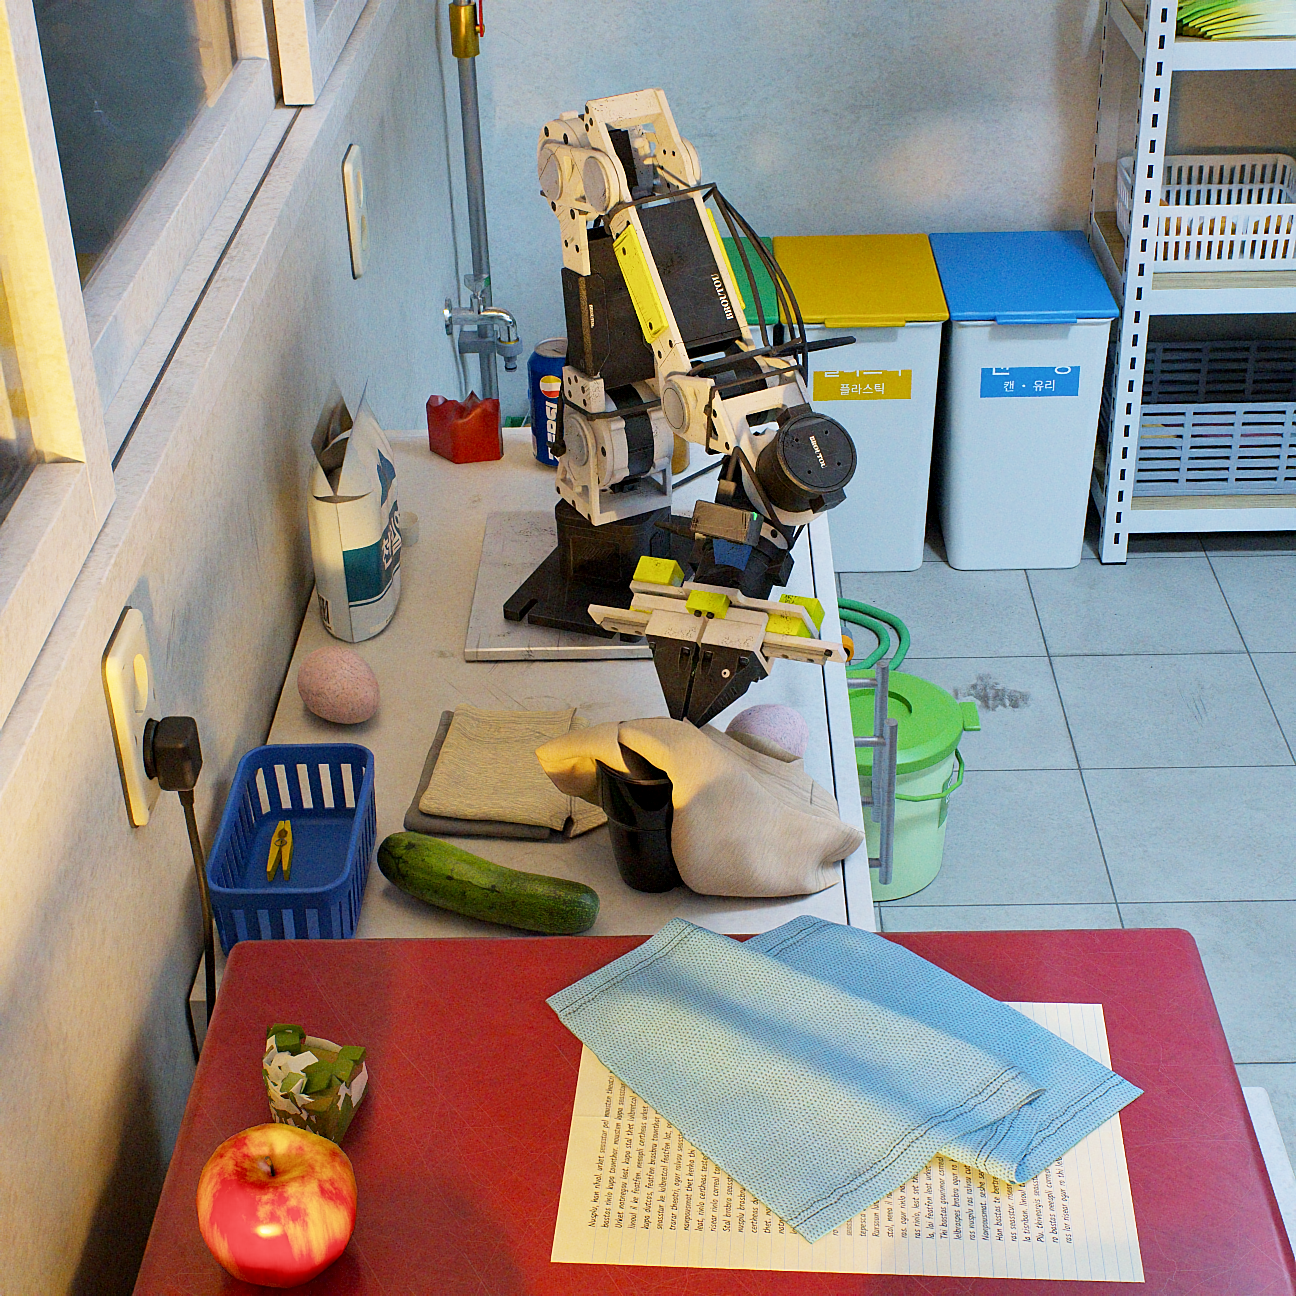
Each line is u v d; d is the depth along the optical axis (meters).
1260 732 3.027
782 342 3.371
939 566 3.467
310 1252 1.042
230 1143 1.063
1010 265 3.356
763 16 3.359
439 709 1.752
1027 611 3.336
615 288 1.740
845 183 3.497
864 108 3.432
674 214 1.633
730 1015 1.223
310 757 1.589
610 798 1.487
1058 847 2.810
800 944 1.288
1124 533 3.422
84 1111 1.217
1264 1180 1.116
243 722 1.653
